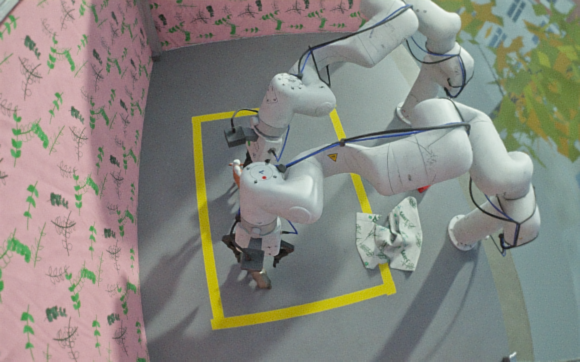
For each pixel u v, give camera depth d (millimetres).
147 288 700
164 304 684
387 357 648
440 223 848
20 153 307
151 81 1069
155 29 1045
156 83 1063
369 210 857
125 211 717
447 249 806
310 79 606
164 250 757
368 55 543
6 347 165
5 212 256
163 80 1072
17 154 299
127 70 823
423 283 753
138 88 931
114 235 622
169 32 1092
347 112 1037
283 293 728
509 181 376
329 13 1185
